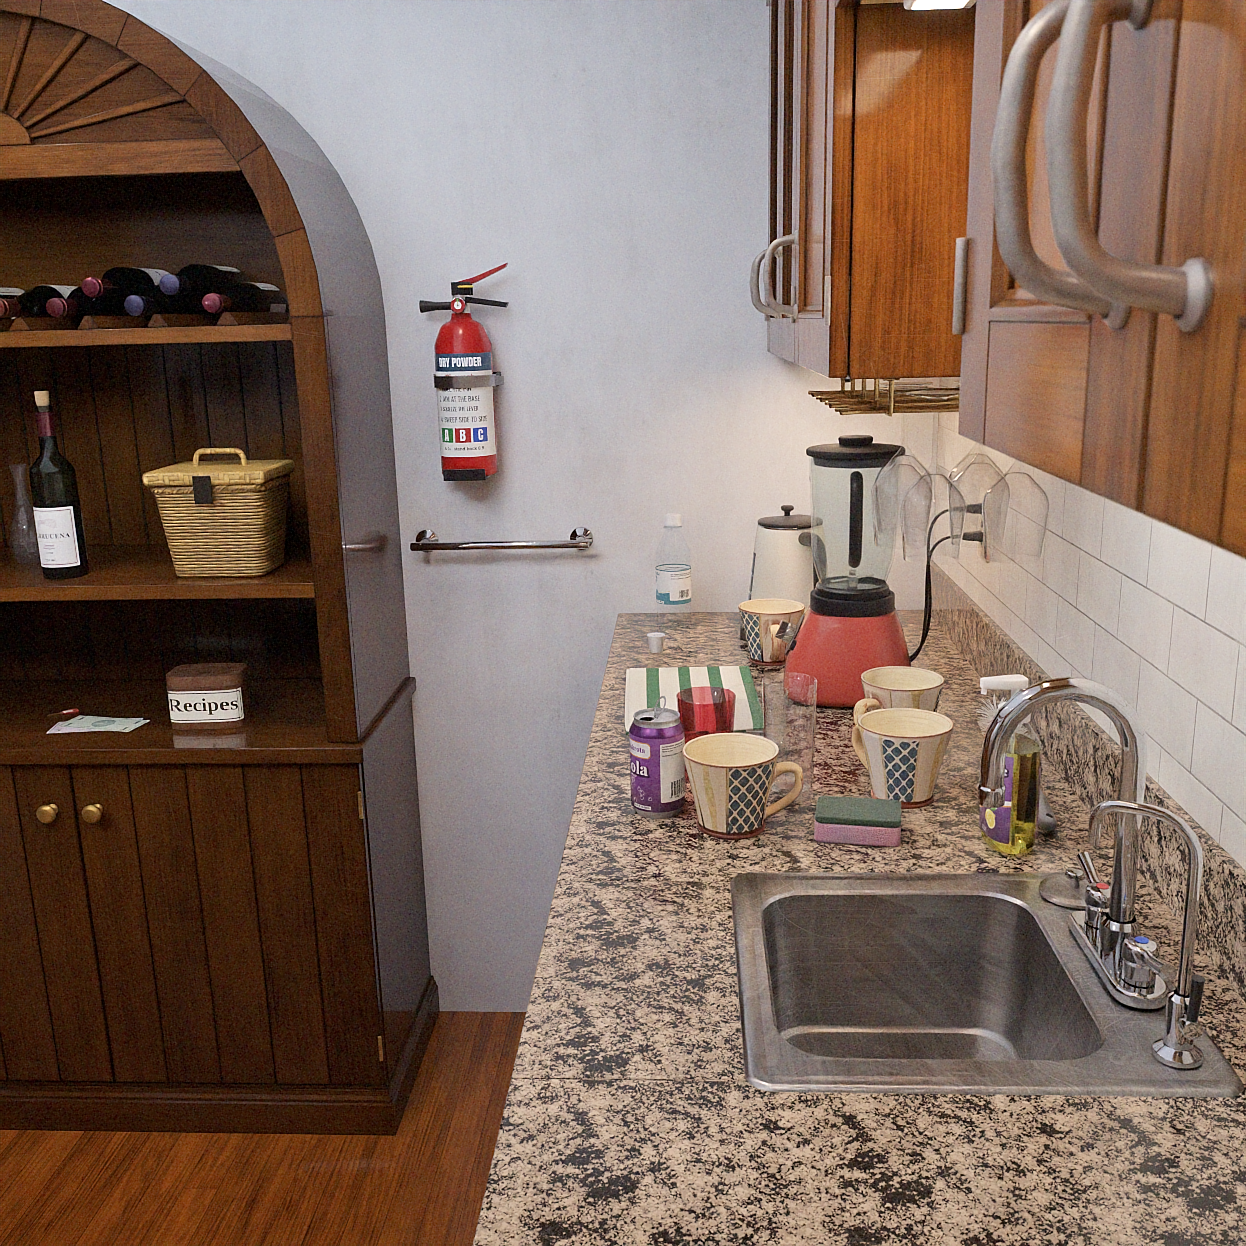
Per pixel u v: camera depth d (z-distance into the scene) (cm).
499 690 254.4
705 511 242.8
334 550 206.0
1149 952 102.8
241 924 224.1
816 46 146.0
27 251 236.6
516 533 246.1
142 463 245.6
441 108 227.1
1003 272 59.4
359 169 230.6
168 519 210.9
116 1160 227.4
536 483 243.3
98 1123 235.3
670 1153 87.7
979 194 62.7
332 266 204.2
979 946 126.3
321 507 204.3
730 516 242.8
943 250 126.7
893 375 130.1
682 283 232.3
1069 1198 82.2
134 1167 225.3
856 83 123.3
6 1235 209.2
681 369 236.3
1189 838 92.5
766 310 195.8
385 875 232.2
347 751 212.6
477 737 257.3
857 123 124.2
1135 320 41.1
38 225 235.3
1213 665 112.8
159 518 248.2
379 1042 228.0
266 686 250.1
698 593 247.0
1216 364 34.9
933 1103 92.4
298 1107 231.9
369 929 222.9
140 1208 214.8
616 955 115.1
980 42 62.2
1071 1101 92.2
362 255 225.3
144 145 193.6
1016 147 41.0
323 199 210.0
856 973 127.7
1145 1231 79.1
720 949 115.7
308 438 201.5
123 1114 234.5
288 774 216.3
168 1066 232.5
